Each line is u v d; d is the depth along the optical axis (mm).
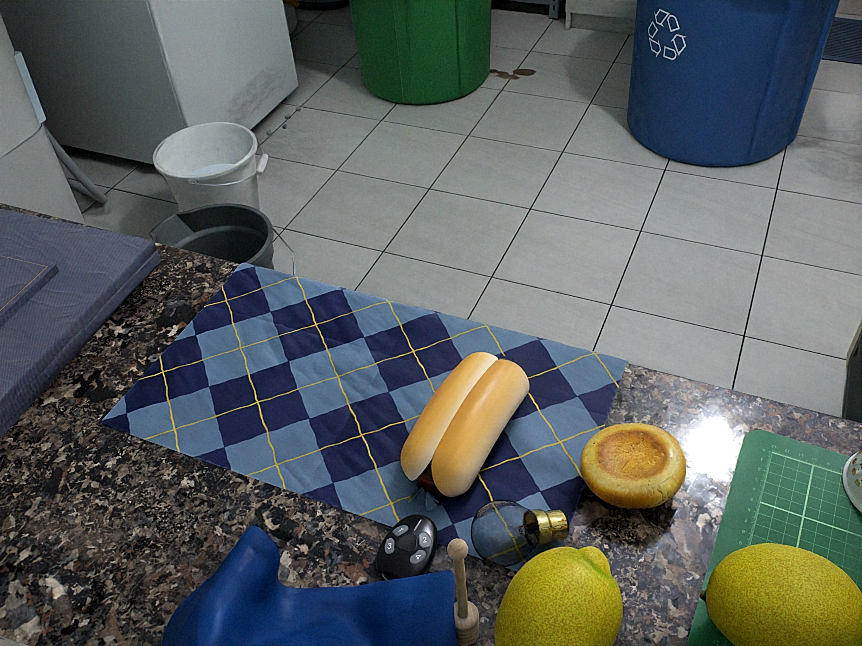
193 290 819
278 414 692
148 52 2316
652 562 572
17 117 2075
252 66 2683
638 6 2414
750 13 2146
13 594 584
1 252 810
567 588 472
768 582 480
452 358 727
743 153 2456
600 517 601
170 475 653
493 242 2301
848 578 485
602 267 2194
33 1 2368
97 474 658
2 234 848
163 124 2490
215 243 2122
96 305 762
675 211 2355
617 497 578
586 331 2020
